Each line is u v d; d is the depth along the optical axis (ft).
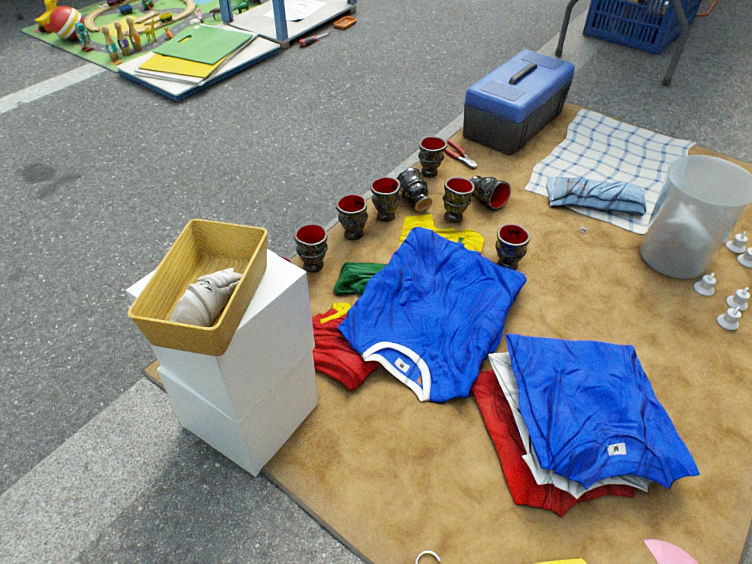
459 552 3.294
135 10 10.007
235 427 3.203
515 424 3.801
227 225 2.929
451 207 5.211
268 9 9.752
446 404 3.987
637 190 5.349
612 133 6.504
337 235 5.235
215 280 2.731
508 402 3.909
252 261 2.737
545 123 6.545
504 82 6.105
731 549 3.316
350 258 5.019
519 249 4.671
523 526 3.399
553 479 3.346
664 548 3.315
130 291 2.924
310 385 3.748
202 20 9.625
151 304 2.655
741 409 3.976
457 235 5.030
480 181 5.475
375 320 4.338
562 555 3.286
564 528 3.393
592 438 3.386
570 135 6.461
